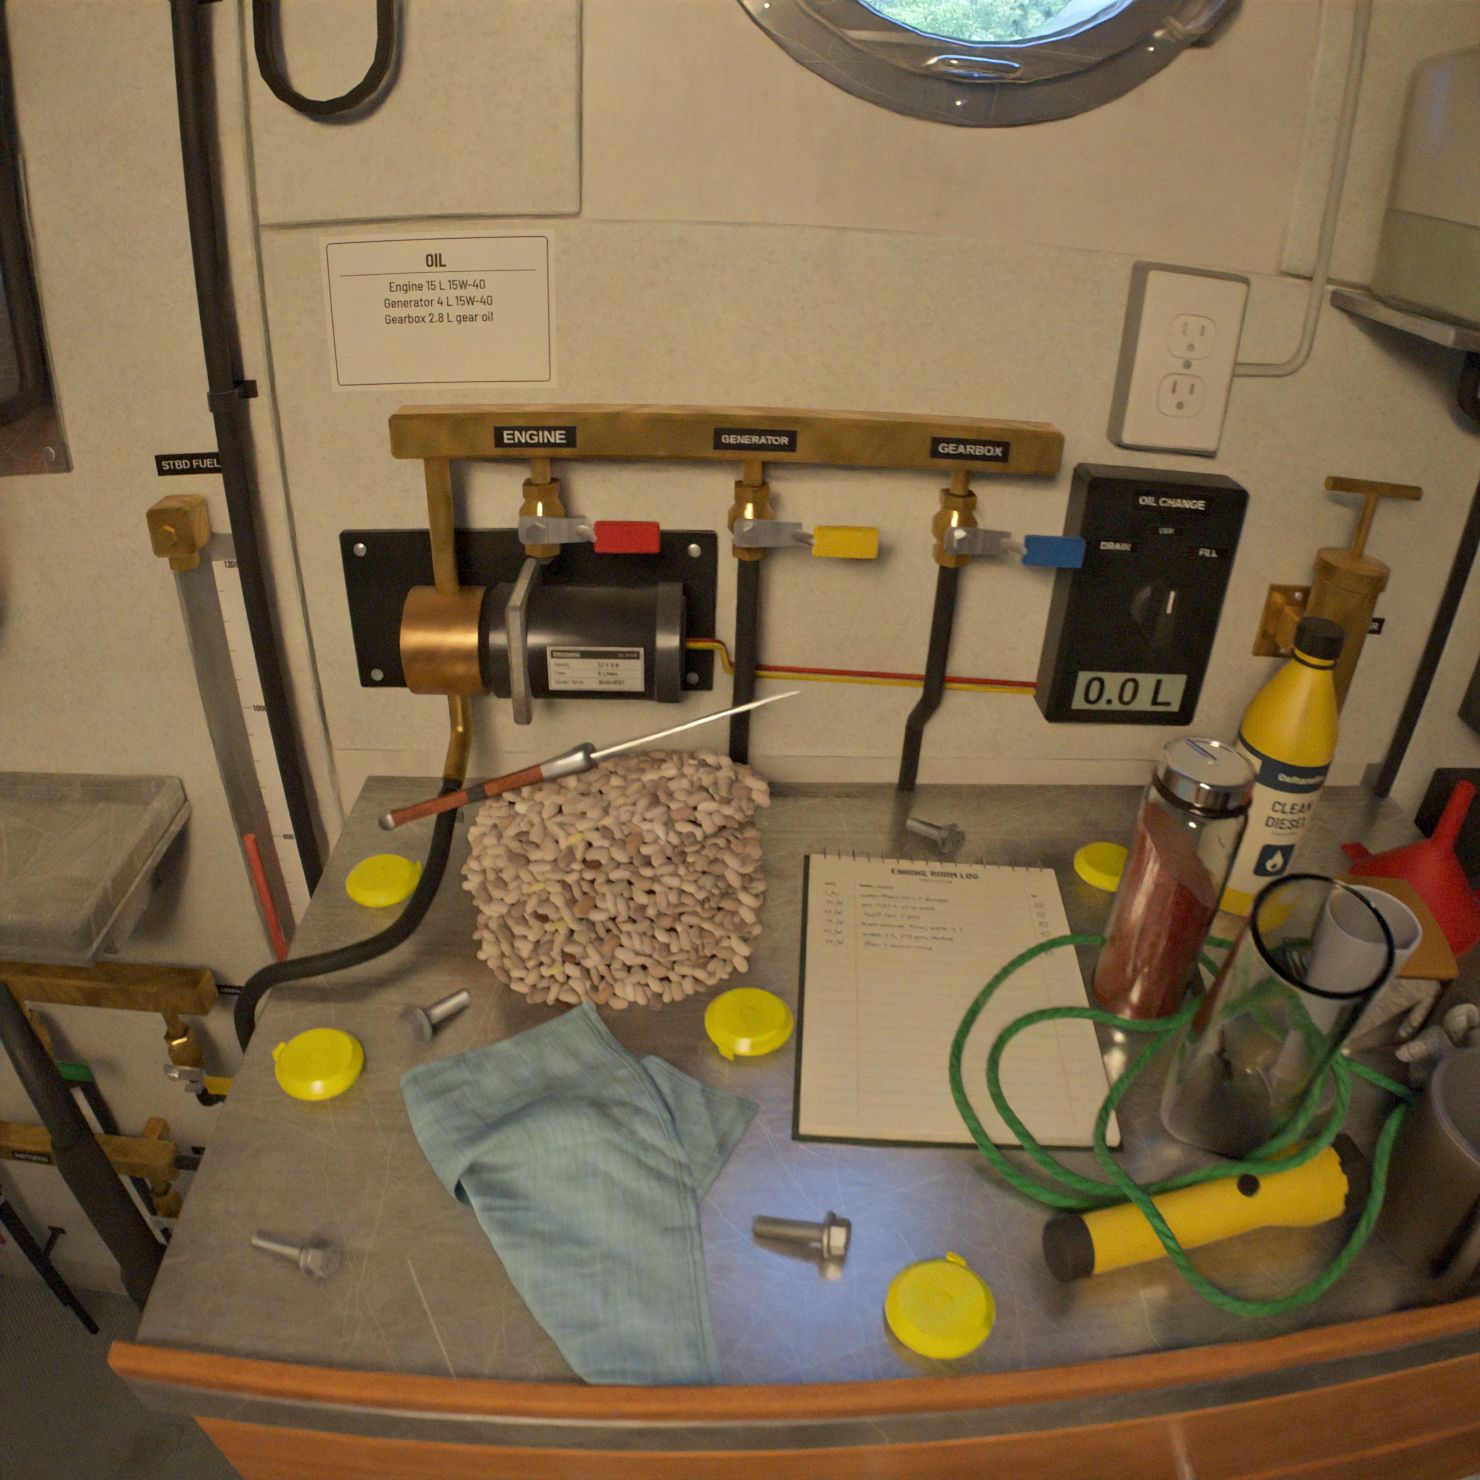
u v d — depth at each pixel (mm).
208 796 795
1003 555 720
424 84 542
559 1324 419
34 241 564
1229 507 664
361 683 739
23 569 683
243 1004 589
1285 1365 405
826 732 789
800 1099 544
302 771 787
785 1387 393
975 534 632
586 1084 528
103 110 528
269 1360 395
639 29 544
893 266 615
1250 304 629
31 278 570
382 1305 426
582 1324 421
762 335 635
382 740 776
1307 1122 481
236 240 580
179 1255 432
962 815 779
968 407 664
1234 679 780
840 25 528
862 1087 543
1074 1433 427
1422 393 661
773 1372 413
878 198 603
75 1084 928
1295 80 562
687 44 550
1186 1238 447
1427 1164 428
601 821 567
